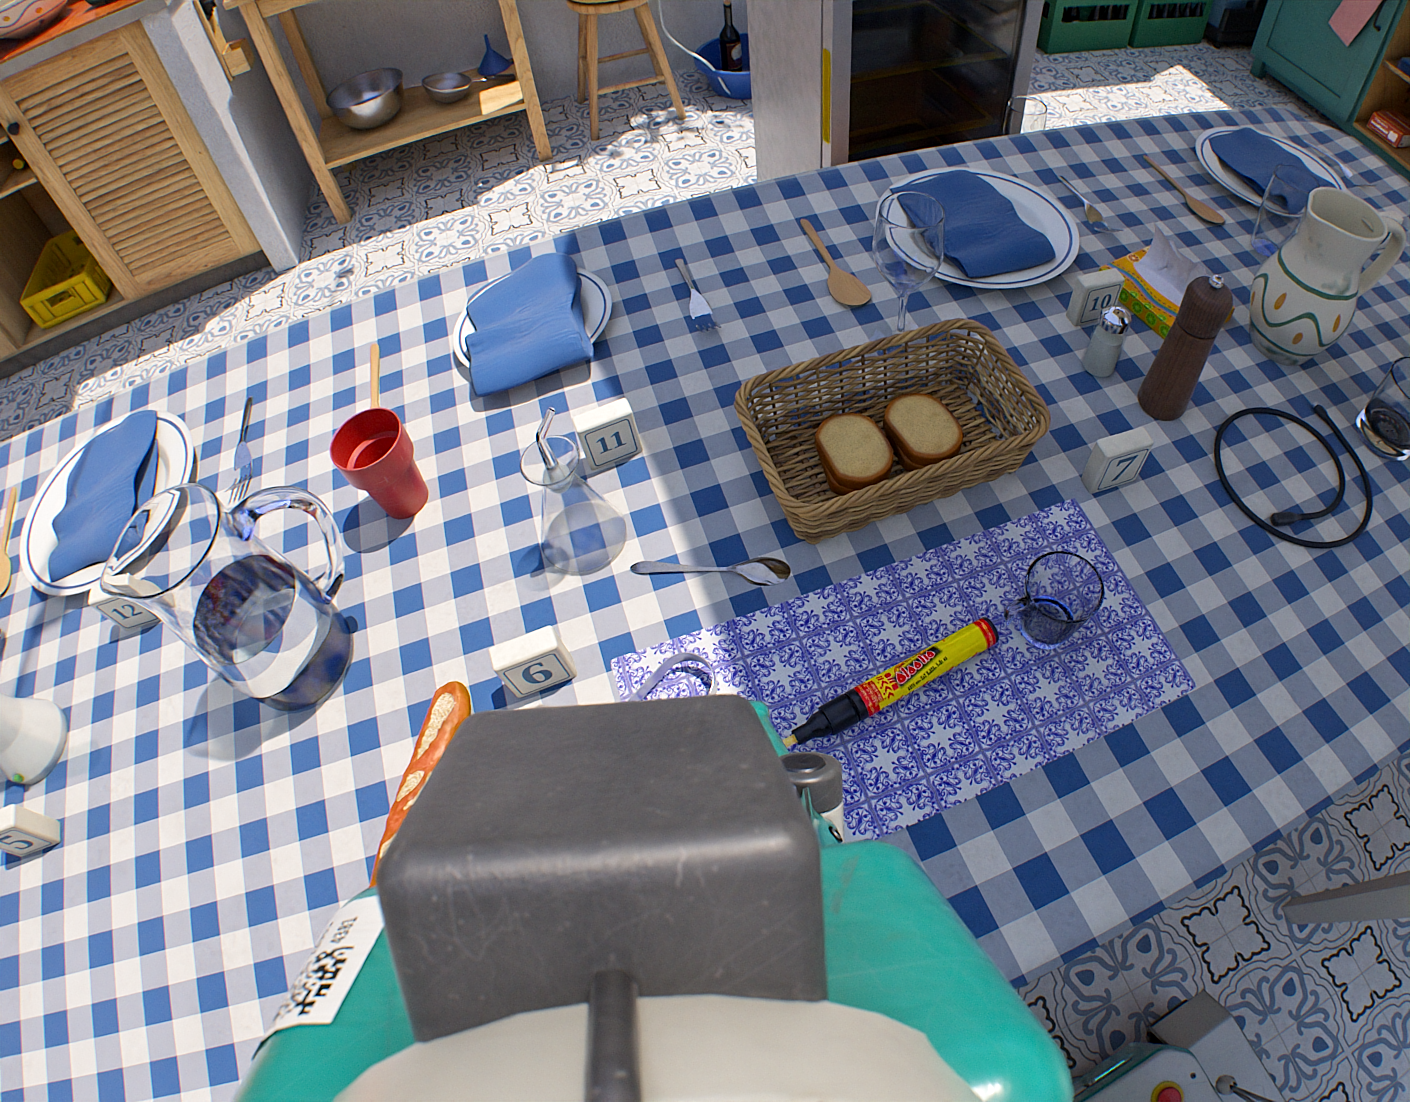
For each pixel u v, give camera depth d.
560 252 0.939
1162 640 0.680
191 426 0.796
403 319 0.882
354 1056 0.050
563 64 2.545
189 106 1.605
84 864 0.518
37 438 0.769
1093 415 0.823
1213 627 0.688
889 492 0.675
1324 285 0.771
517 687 0.622
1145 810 0.591
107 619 0.654
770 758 0.066
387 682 0.639
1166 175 1.087
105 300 1.916
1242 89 2.862
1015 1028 0.058
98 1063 0.430
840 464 0.736
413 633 0.666
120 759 0.576
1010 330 0.890
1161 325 0.885
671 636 0.675
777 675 0.657
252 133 1.891
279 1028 0.052
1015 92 1.605
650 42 2.308
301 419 0.804
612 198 2.263
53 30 1.303
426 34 2.243
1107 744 0.628
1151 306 0.892
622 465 0.774
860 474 0.731
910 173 1.046
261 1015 0.475
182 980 0.480
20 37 1.291
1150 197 1.059
